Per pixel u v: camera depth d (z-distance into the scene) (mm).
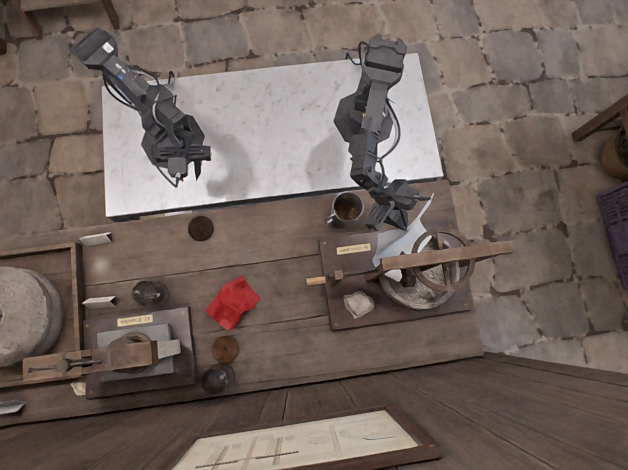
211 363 1361
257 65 2452
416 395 969
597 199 2360
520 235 2306
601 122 2184
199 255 1427
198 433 824
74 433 1076
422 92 1553
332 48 2493
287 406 1062
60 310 1337
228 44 2473
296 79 1547
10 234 2221
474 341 1400
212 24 2495
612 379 813
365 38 2509
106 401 1328
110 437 973
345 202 1466
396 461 546
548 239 2307
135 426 1068
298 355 1375
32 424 1306
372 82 1071
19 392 1324
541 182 2370
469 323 1411
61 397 1326
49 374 1009
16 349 1216
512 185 2361
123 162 1467
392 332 1398
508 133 2418
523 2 2594
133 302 1390
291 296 1410
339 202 1452
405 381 1171
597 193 2367
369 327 1399
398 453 549
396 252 1323
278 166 1481
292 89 1539
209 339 1375
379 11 2552
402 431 669
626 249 2194
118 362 1020
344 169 1486
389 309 1392
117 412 1336
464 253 1062
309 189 1468
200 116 1508
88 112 2369
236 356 1360
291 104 1527
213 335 1378
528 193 2354
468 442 600
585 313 2235
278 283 1417
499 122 2435
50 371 1011
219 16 2512
